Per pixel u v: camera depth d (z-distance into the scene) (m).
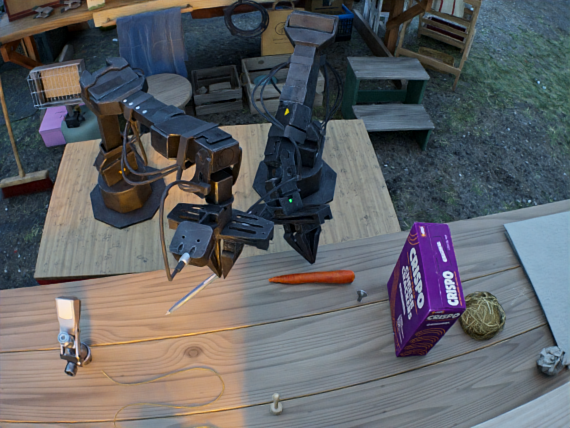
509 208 2.102
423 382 0.736
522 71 2.987
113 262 0.963
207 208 0.573
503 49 3.182
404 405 0.710
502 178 2.236
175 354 0.760
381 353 0.773
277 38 2.022
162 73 1.984
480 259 0.901
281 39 2.032
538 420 0.369
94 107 0.685
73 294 0.821
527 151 2.391
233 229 0.620
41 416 0.657
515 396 0.707
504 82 2.848
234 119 2.436
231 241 0.609
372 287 0.857
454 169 2.258
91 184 1.105
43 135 2.197
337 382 0.738
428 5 2.053
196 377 0.736
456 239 0.932
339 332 0.798
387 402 0.714
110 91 0.687
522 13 3.800
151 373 0.734
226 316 0.812
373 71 2.127
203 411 0.698
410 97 2.376
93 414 0.674
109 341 0.766
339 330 0.801
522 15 3.762
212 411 0.701
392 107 2.248
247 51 2.889
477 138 2.428
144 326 0.790
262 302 0.833
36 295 0.812
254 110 2.442
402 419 0.693
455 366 0.753
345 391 0.728
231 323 0.804
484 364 0.753
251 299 0.836
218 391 0.722
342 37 2.983
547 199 2.158
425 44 3.081
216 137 0.551
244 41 2.976
